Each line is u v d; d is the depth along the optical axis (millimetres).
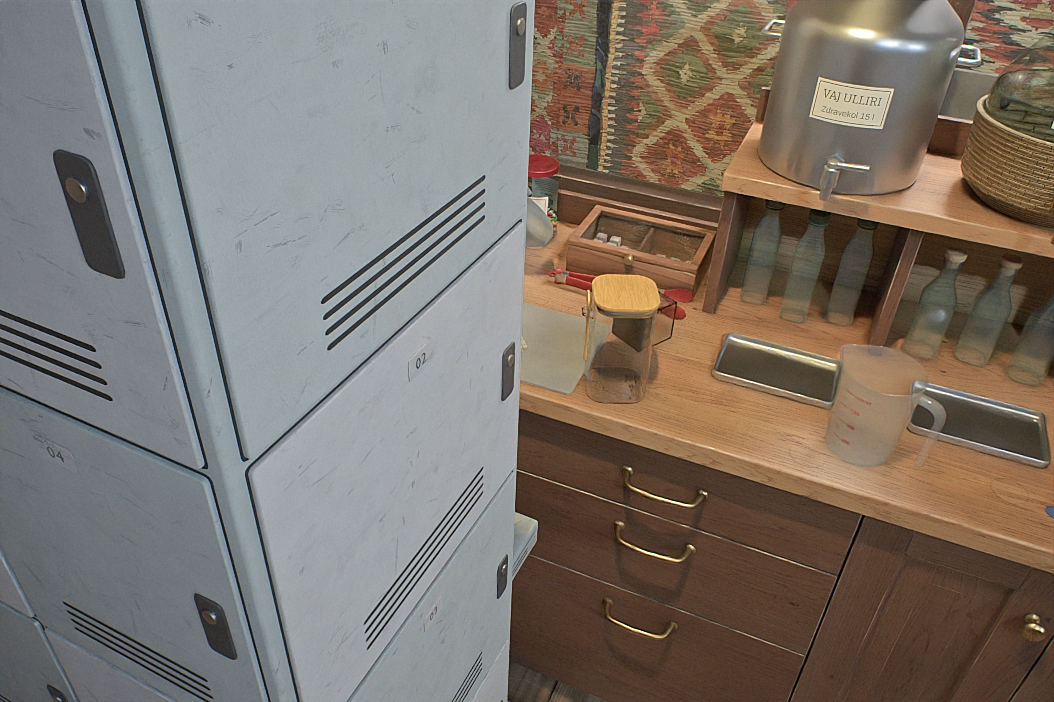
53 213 377
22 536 613
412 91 491
